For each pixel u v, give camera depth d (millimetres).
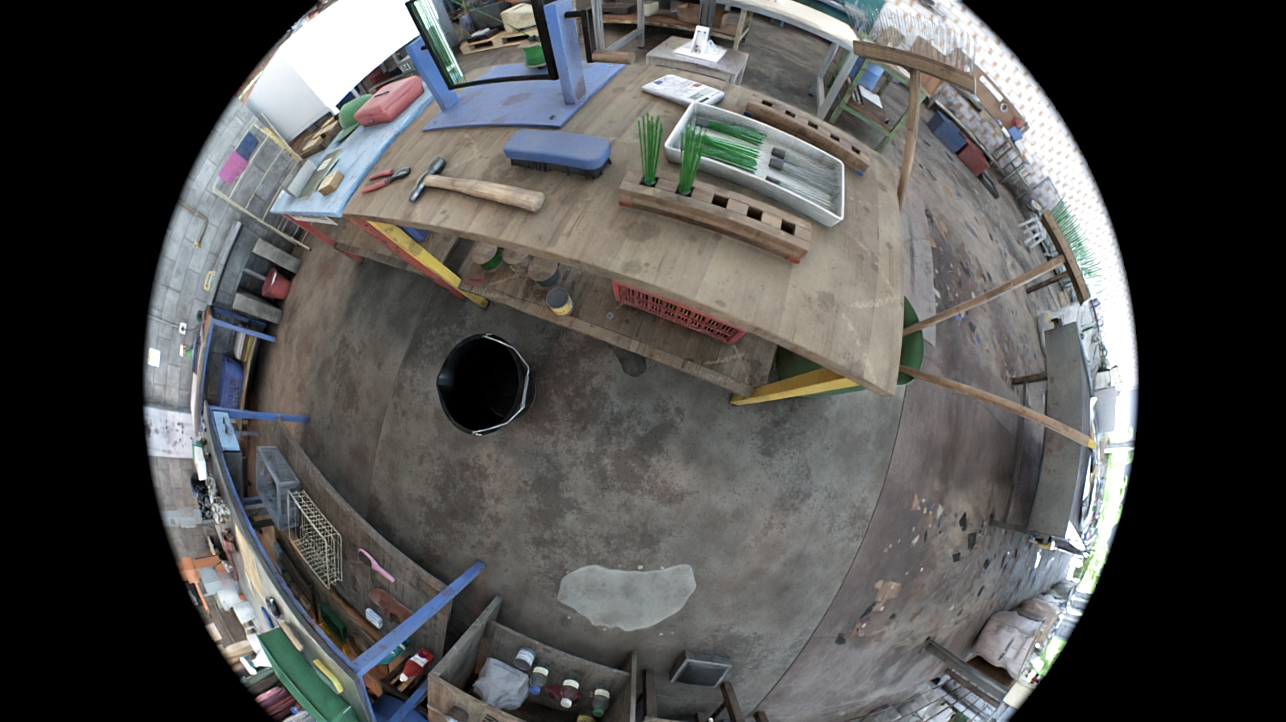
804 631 989
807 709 891
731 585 1035
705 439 1111
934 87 524
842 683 912
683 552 1057
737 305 363
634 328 915
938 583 976
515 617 1011
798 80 1450
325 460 1086
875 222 385
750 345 909
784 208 383
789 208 384
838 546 1045
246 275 822
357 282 1215
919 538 1030
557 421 1120
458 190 376
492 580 1034
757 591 1028
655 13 1297
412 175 405
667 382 1137
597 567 1048
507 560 1048
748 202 342
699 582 1039
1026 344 1172
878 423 1112
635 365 1145
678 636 1004
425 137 422
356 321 1183
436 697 433
